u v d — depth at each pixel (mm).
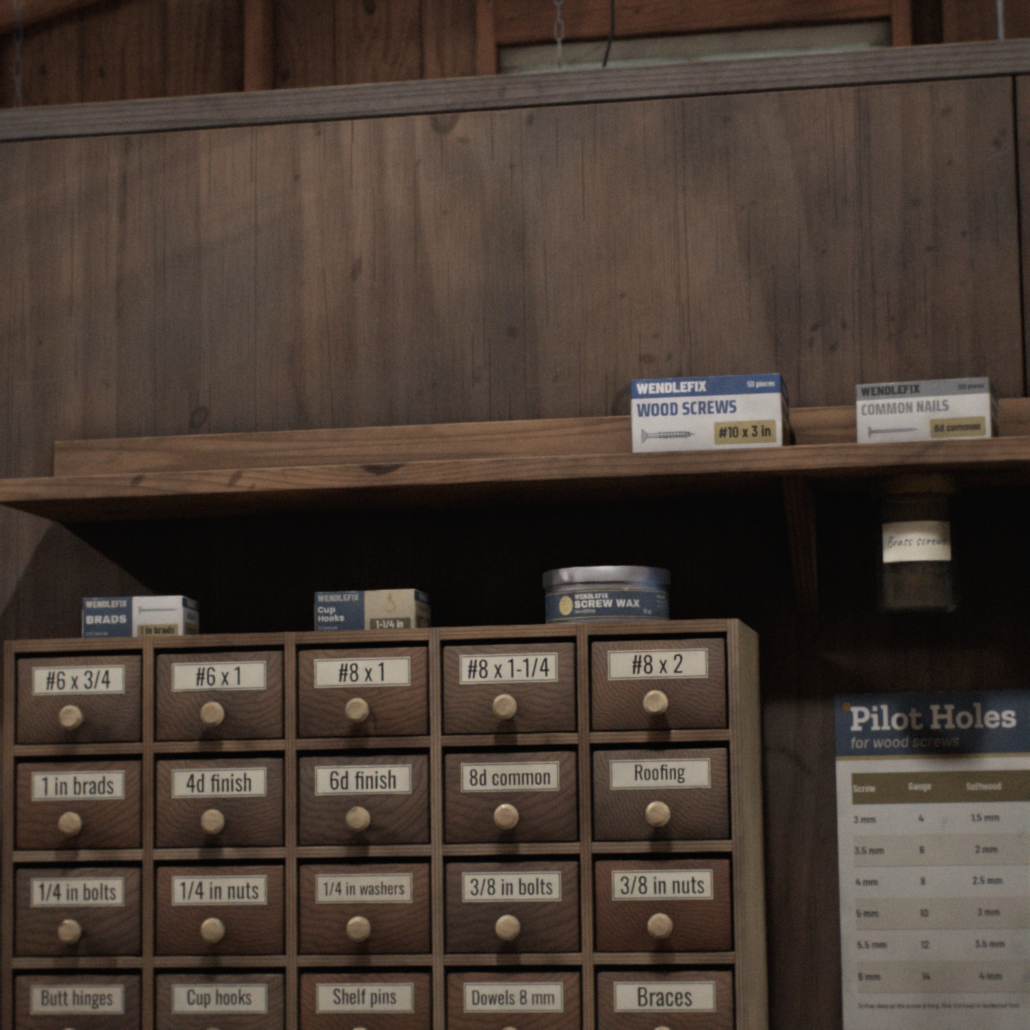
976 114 2193
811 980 2140
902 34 5163
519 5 5313
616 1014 2002
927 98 2202
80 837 2095
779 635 2176
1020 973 2109
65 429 2310
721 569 2190
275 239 2294
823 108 2218
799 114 2221
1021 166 2182
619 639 2085
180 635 2098
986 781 2131
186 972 2129
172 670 2096
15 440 2317
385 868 2047
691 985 1994
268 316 2287
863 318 2192
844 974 2135
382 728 2060
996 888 2120
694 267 2223
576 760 2031
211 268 2301
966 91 2197
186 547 2278
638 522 2208
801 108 2221
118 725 2100
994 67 2195
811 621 2172
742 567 2187
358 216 2282
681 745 2114
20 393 2321
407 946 2038
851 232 2202
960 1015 2114
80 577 2292
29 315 2328
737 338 2209
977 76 2198
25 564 2303
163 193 2317
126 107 2333
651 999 1998
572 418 2209
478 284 2256
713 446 2068
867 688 2158
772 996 2144
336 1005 2042
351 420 2263
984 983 2114
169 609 2146
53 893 2094
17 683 2126
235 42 5515
